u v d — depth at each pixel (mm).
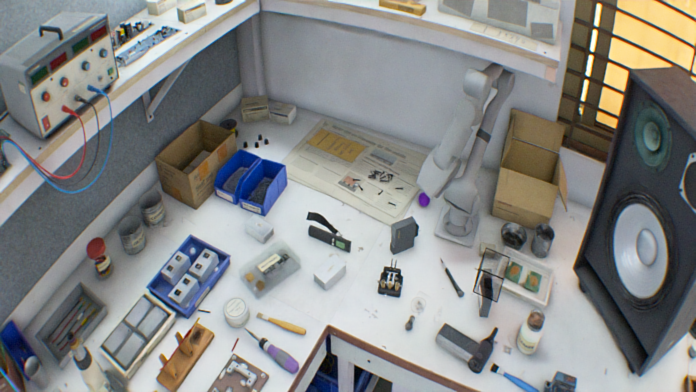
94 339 1210
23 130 917
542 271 1352
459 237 1466
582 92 1468
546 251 1378
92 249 1327
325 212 1582
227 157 1693
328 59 1859
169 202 1640
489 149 1686
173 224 1558
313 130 1925
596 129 1450
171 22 1295
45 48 824
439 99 1696
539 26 1123
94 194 1439
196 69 1782
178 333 1152
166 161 1659
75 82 892
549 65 1084
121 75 1058
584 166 1493
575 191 1561
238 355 1197
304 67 1940
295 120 1989
